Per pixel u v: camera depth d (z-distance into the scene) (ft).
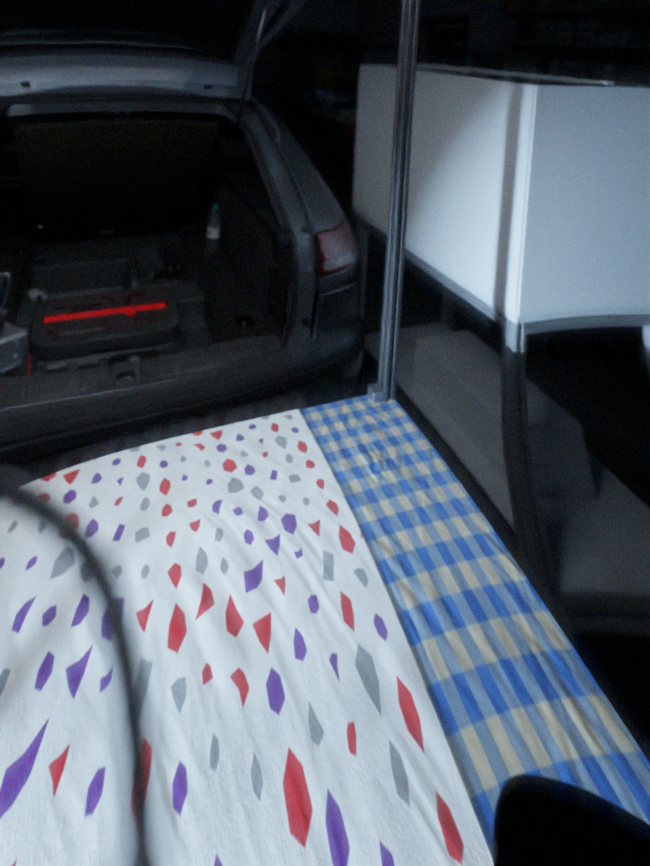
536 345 8.698
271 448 3.187
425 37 24.842
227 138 7.927
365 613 2.550
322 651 2.446
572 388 7.825
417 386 6.371
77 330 5.355
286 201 5.413
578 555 4.973
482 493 6.009
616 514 5.390
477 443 5.545
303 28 29.513
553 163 4.523
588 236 4.728
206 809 2.217
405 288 10.417
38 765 2.290
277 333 5.133
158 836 0.359
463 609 2.656
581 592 4.784
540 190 4.495
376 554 2.725
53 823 2.226
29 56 5.330
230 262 6.774
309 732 2.319
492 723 2.461
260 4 5.255
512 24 19.530
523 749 2.452
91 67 5.596
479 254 4.940
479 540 2.888
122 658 0.398
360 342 5.360
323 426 3.390
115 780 2.250
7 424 3.917
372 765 2.310
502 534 5.714
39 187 6.029
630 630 4.894
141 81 6.017
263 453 3.148
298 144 6.018
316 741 2.311
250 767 2.263
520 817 1.674
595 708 2.606
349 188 15.385
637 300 4.950
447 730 2.410
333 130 15.762
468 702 2.472
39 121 6.709
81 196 6.414
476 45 21.292
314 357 4.939
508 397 4.710
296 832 2.212
